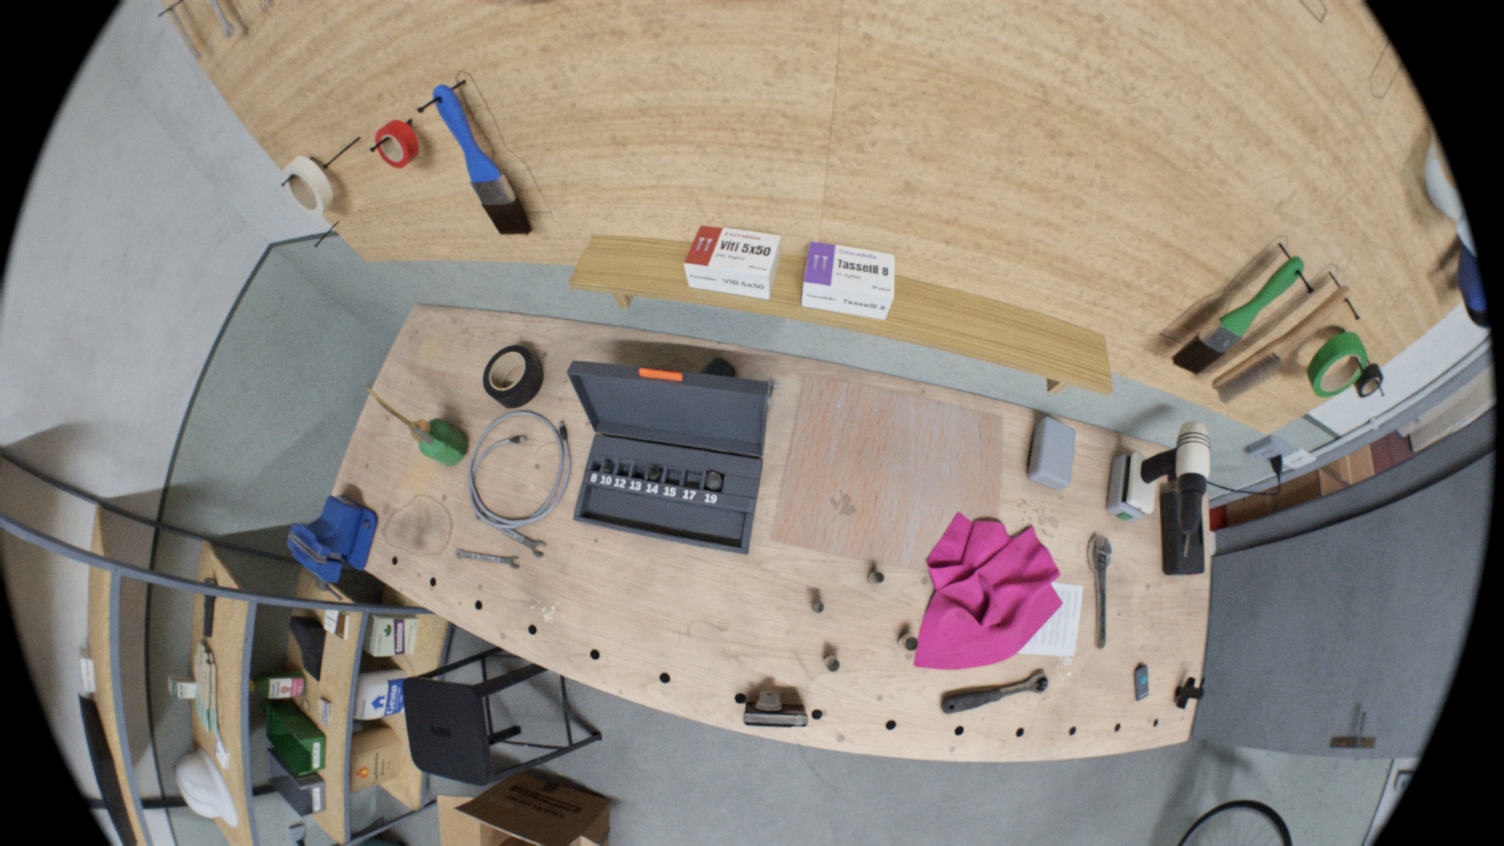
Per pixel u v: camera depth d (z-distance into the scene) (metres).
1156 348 0.418
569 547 0.682
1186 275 0.302
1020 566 0.614
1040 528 0.642
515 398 0.750
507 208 0.434
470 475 0.722
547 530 0.694
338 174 0.436
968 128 0.283
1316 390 0.239
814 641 0.611
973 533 0.636
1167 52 0.135
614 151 0.397
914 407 0.731
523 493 0.719
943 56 0.232
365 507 0.724
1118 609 0.572
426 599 0.654
